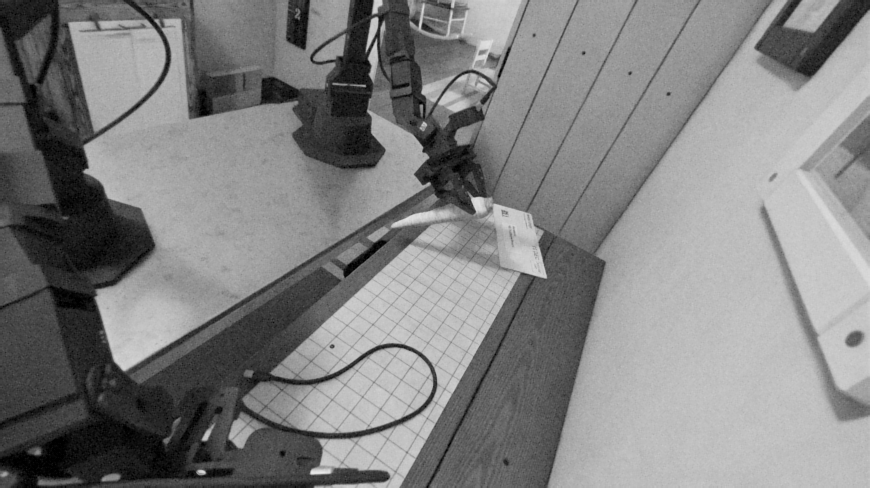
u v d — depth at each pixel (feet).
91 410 0.662
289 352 1.869
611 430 1.451
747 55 2.541
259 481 0.757
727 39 2.897
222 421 1.009
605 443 1.439
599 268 3.153
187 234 2.119
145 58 5.990
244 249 2.154
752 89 2.059
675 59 3.080
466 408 1.920
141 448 0.803
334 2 8.020
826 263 0.777
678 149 2.974
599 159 3.646
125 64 5.793
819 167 1.044
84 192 1.739
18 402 0.630
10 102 0.778
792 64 1.515
